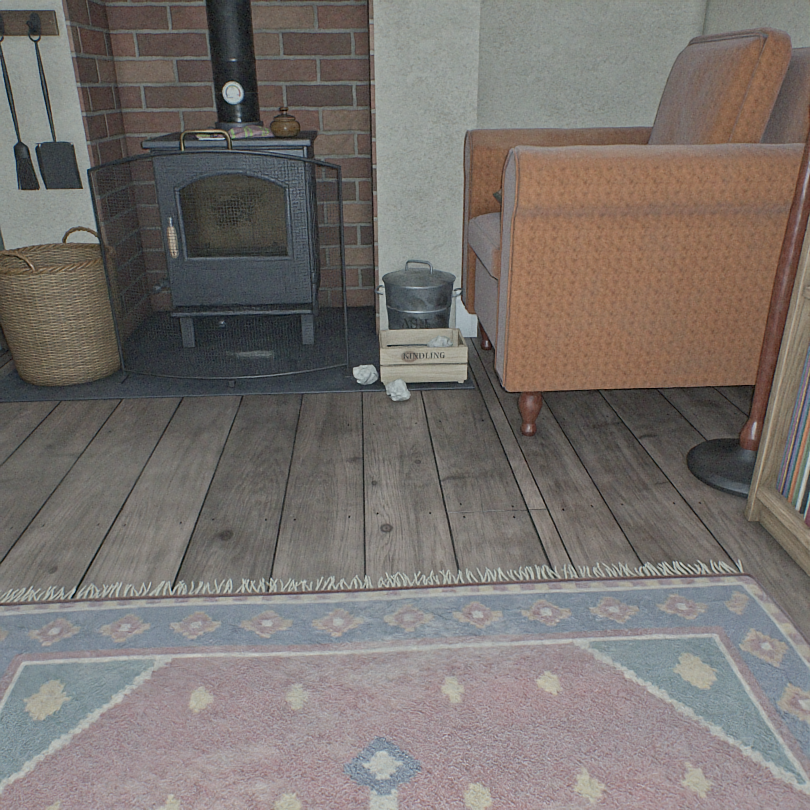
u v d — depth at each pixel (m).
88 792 0.825
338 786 0.830
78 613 1.107
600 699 0.944
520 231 1.431
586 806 0.804
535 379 1.562
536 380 1.564
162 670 0.996
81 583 1.184
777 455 1.278
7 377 2.013
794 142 1.510
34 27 1.899
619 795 0.816
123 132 2.330
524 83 2.366
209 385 1.947
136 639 1.052
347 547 1.270
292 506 1.395
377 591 1.151
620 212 1.416
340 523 1.340
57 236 2.142
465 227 2.082
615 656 1.014
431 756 0.866
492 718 0.917
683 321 1.526
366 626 1.075
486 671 0.990
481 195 1.965
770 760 0.857
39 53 1.906
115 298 1.984
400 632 1.062
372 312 2.560
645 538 1.288
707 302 1.512
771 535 1.293
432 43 1.989
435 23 1.970
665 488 1.446
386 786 0.830
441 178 2.136
